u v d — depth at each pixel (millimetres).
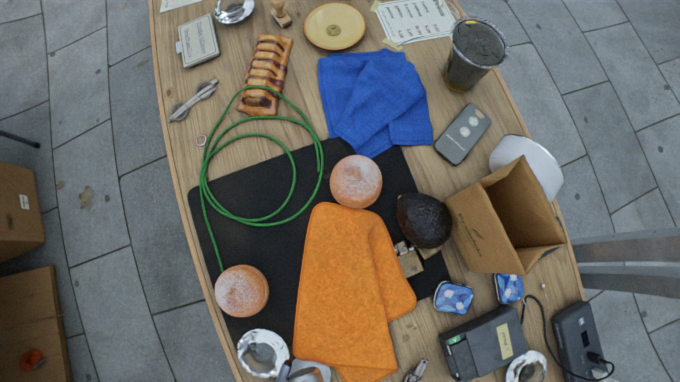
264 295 498
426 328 517
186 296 1235
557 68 1419
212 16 620
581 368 460
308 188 553
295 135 573
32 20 1488
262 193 551
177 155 567
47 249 1257
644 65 1440
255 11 620
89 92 1397
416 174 561
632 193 1309
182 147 570
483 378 499
